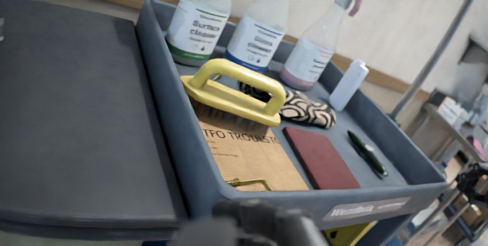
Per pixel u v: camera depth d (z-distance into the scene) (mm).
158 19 649
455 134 1449
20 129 280
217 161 408
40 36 424
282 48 824
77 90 373
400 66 1335
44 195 242
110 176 297
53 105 331
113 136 342
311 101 674
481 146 1538
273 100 485
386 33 1171
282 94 473
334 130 666
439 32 1298
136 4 758
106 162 308
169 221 293
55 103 336
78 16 530
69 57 419
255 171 427
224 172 397
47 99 334
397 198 454
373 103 744
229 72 447
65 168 276
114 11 750
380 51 1222
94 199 267
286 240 121
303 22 997
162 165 344
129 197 289
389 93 1425
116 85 420
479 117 1827
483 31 1457
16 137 269
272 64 822
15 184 231
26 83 334
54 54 407
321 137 589
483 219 2539
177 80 401
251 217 166
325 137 597
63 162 280
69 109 340
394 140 683
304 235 118
